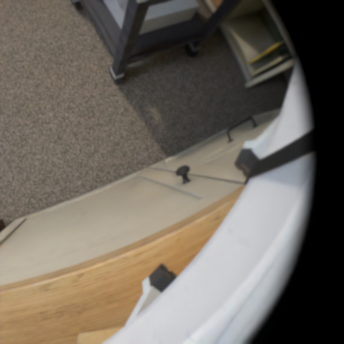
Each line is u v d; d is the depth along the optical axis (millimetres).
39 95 1019
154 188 529
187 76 876
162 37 702
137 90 930
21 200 1034
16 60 1041
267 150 62
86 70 976
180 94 886
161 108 907
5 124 1050
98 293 256
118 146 949
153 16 616
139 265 246
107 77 957
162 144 908
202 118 863
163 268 117
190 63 871
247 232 52
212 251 66
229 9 466
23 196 1033
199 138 868
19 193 1036
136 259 247
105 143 961
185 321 52
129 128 939
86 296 259
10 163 1045
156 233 260
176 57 886
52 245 451
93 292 257
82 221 540
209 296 51
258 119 600
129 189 655
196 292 58
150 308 77
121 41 611
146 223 343
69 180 992
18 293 276
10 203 1045
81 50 980
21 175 1035
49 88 1010
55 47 1004
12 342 278
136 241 268
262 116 584
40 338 270
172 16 625
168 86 898
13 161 1042
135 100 932
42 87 1016
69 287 263
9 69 1048
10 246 572
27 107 1030
